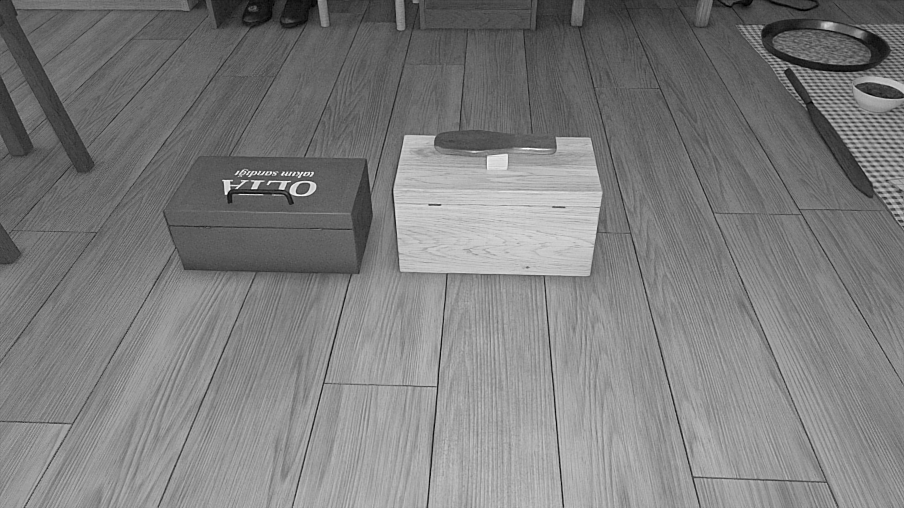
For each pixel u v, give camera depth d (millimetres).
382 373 1156
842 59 2095
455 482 993
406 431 1063
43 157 1729
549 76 2059
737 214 1498
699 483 986
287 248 1325
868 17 2398
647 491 977
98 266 1389
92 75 2113
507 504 965
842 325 1230
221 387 1137
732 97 1937
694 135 1770
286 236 1306
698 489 979
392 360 1179
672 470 1003
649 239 1433
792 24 2314
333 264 1345
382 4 2570
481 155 1251
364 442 1049
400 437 1055
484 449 1036
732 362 1165
